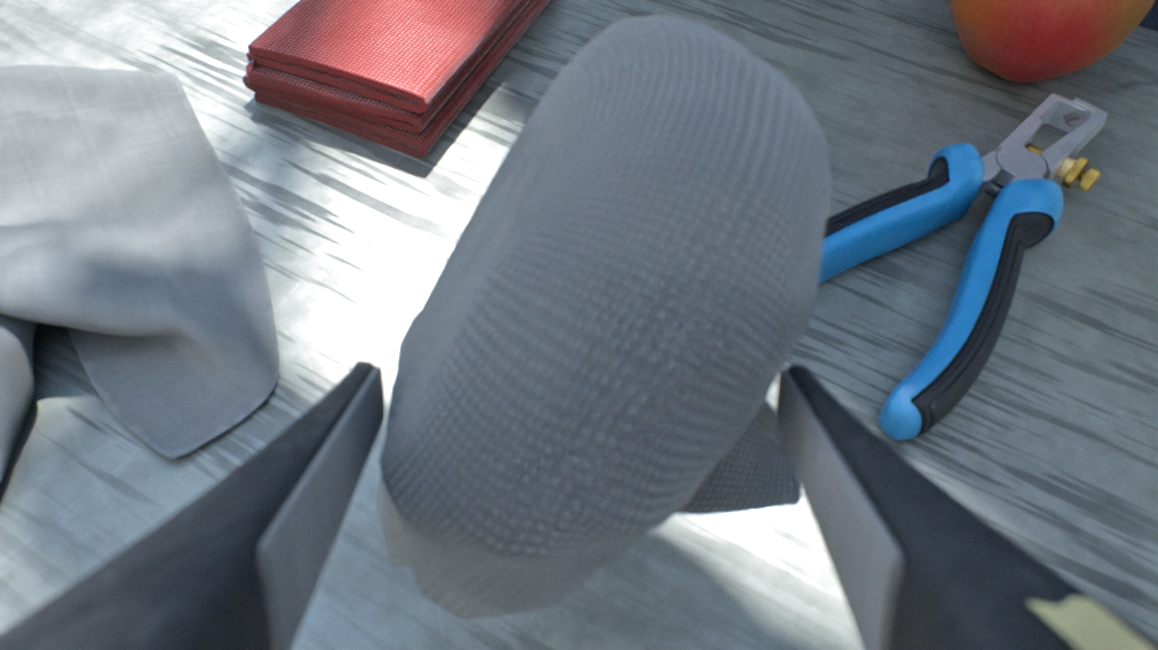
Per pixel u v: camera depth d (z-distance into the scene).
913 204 0.278
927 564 0.092
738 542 0.222
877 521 0.100
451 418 0.122
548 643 0.203
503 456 0.122
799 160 0.120
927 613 0.088
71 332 0.251
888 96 0.348
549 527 0.127
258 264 0.272
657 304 0.116
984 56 0.343
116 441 0.231
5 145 0.286
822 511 0.121
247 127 0.315
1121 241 0.301
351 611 0.206
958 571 0.089
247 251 0.275
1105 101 0.353
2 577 0.207
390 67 0.302
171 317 0.236
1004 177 0.296
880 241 0.278
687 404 0.121
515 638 0.204
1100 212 0.310
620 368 0.117
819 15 0.383
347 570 0.212
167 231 0.278
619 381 0.118
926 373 0.239
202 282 0.258
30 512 0.217
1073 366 0.264
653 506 0.128
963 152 0.289
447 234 0.286
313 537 0.111
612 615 0.208
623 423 0.122
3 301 0.228
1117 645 0.077
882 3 0.393
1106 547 0.227
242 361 0.242
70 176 0.289
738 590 0.214
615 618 0.208
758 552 0.221
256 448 0.232
